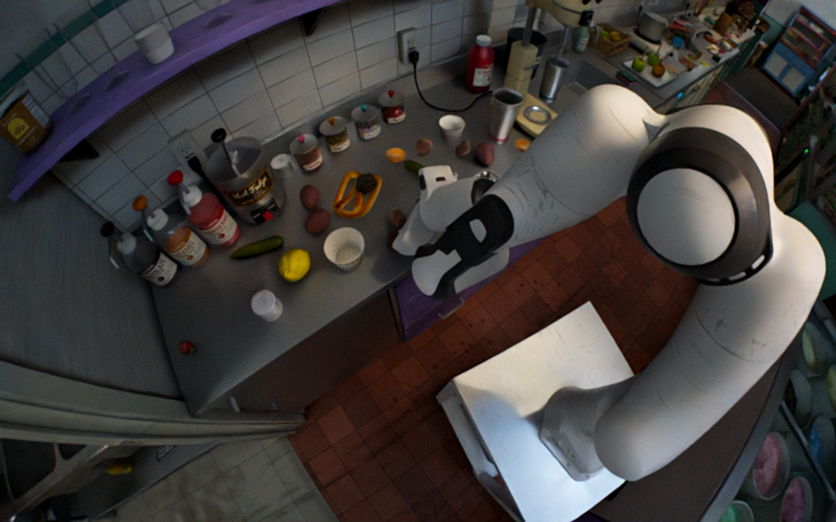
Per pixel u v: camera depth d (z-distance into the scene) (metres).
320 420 1.461
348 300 0.774
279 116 0.900
